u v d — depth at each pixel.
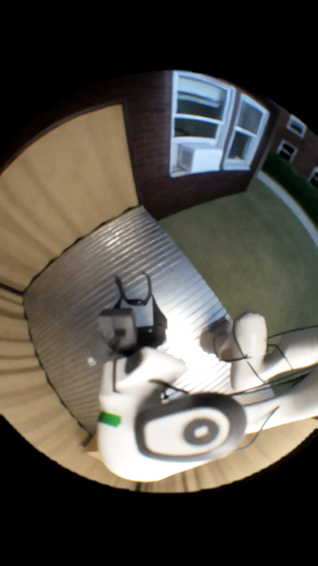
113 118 0.222
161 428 0.062
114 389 0.104
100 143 0.336
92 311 0.659
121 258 0.754
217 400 0.080
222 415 0.062
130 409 0.091
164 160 0.962
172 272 0.734
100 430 0.062
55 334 0.603
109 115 0.194
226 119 0.514
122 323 0.140
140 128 0.528
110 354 0.105
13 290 0.543
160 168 1.041
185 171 1.182
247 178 1.781
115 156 0.462
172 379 0.131
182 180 1.334
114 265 0.741
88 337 0.614
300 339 0.181
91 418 0.430
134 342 0.148
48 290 0.694
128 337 0.146
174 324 0.647
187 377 0.571
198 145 0.880
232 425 0.051
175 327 0.643
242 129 0.653
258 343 0.260
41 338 0.582
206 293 0.708
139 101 0.240
